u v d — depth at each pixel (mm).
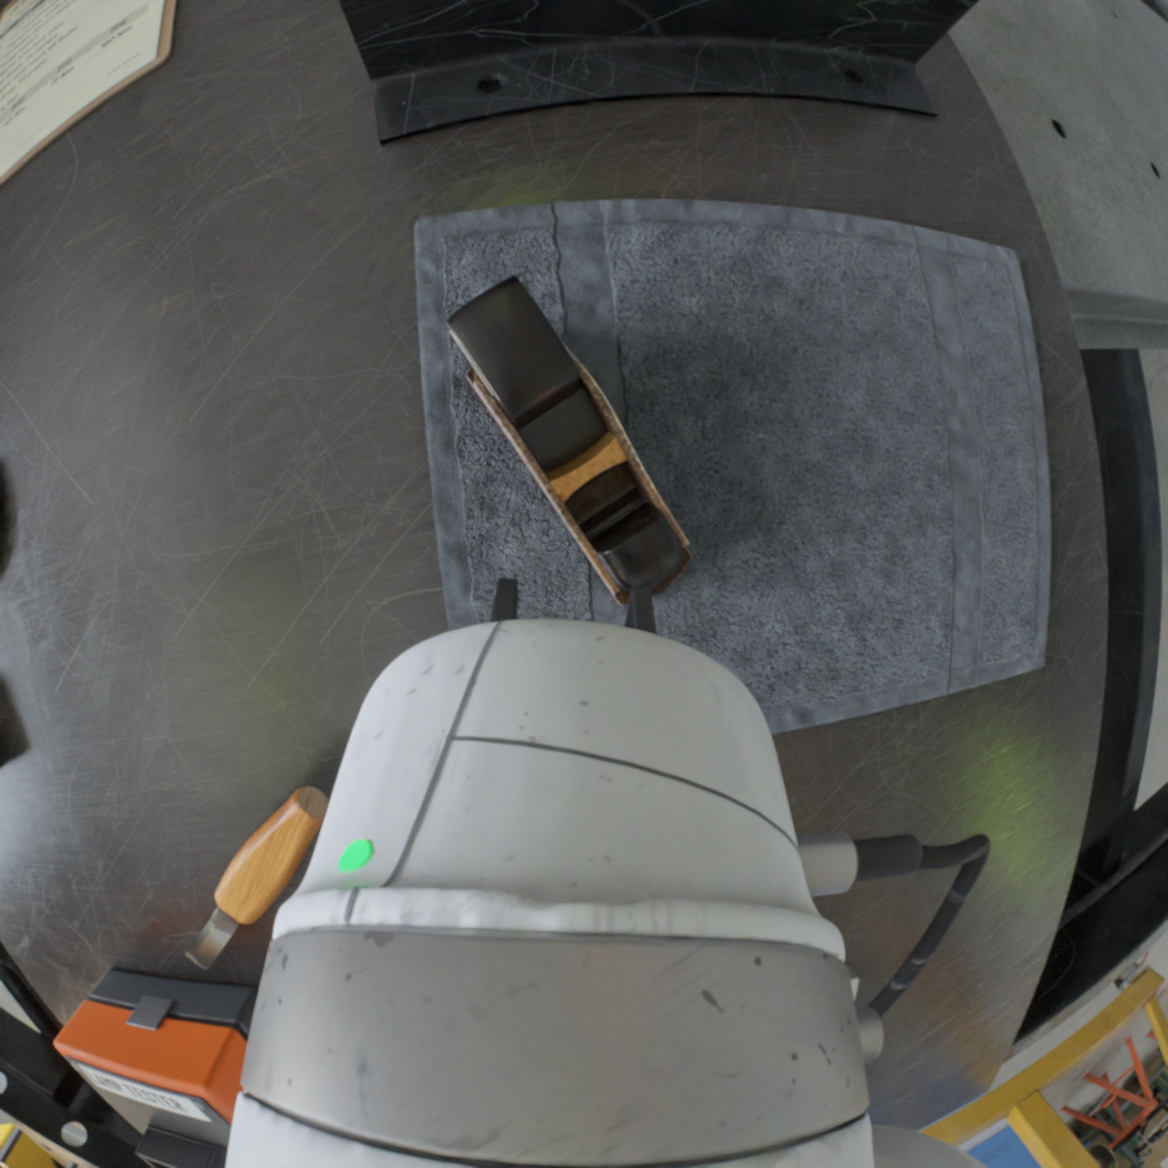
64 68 142
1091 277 276
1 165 149
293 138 180
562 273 197
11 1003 828
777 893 60
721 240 199
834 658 225
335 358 198
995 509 223
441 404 200
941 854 83
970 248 206
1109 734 474
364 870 57
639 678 81
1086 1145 1409
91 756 209
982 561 226
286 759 217
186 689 209
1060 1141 579
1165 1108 1232
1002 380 215
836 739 235
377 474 205
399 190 190
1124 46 240
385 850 59
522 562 210
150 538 199
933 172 203
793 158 199
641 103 191
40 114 147
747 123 195
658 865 58
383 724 79
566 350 161
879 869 81
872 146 199
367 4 125
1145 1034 1540
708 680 87
